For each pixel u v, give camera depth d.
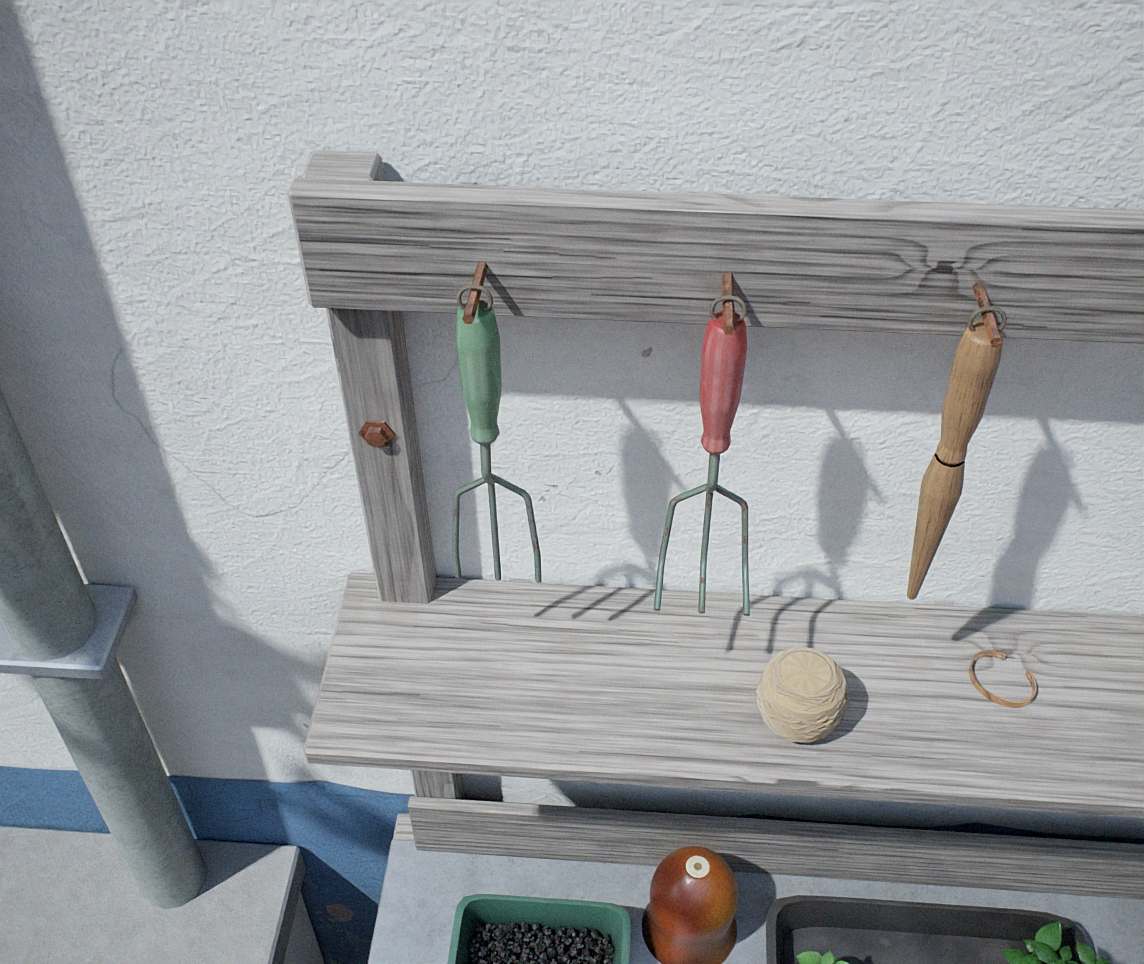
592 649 1.187
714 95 0.873
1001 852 1.435
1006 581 1.198
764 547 1.190
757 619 1.209
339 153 0.916
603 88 0.876
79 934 1.573
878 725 1.128
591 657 1.180
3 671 1.244
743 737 1.121
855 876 1.498
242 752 1.512
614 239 0.891
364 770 1.519
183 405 1.119
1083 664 1.171
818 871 1.496
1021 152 0.886
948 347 1.010
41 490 1.142
